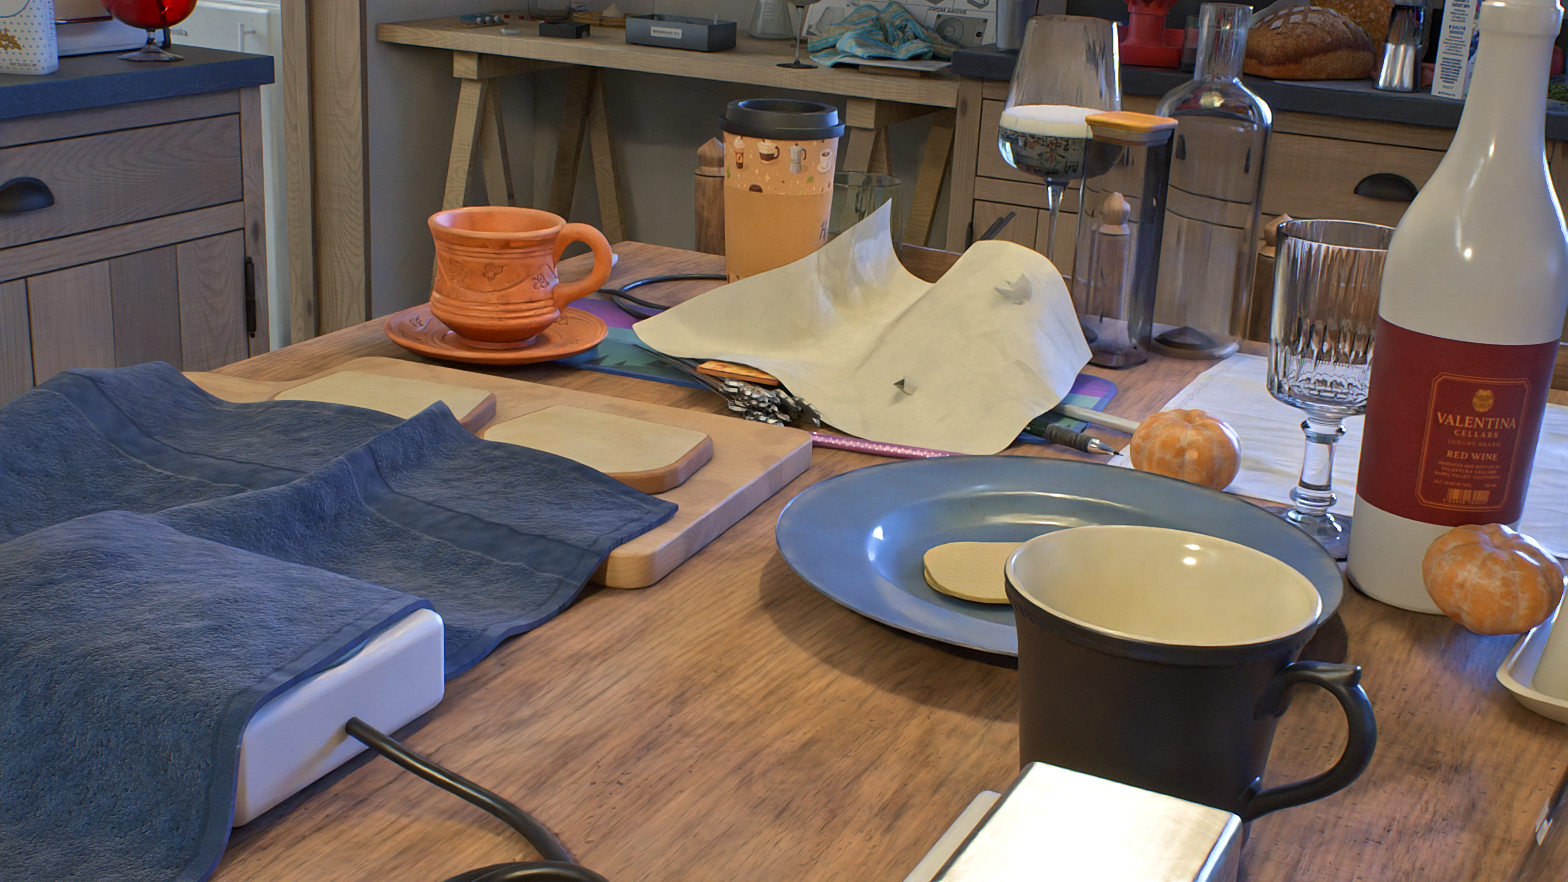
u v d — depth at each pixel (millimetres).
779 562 900
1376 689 797
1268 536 912
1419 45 2986
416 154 4060
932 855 466
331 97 3889
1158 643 578
